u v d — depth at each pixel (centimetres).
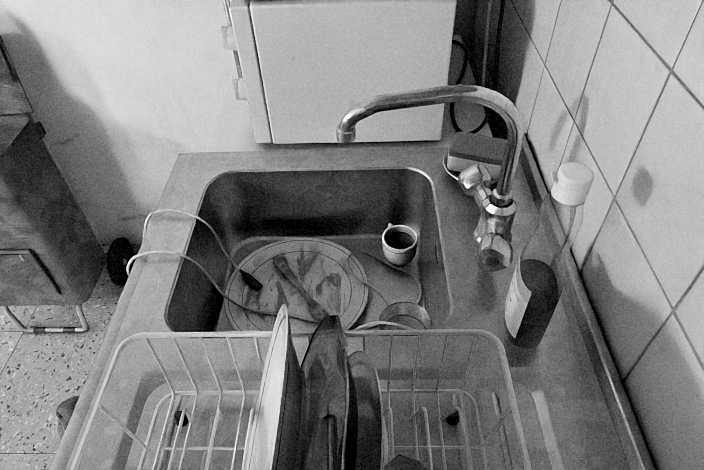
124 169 162.5
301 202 91.1
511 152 62.3
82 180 165.9
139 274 71.0
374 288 84.2
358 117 58.8
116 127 151.2
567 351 60.6
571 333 62.3
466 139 82.1
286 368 33.1
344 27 77.1
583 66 63.8
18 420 148.2
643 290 50.8
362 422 43.2
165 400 56.1
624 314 54.6
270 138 91.8
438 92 56.8
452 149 80.4
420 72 82.2
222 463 53.3
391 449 46.1
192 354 61.9
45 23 129.1
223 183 87.4
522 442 41.9
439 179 83.4
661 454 48.1
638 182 51.4
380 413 36.5
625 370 54.6
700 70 41.6
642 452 49.5
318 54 80.2
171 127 151.0
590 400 56.2
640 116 50.8
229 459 53.6
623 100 54.1
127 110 147.0
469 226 75.7
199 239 79.6
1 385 156.3
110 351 62.5
